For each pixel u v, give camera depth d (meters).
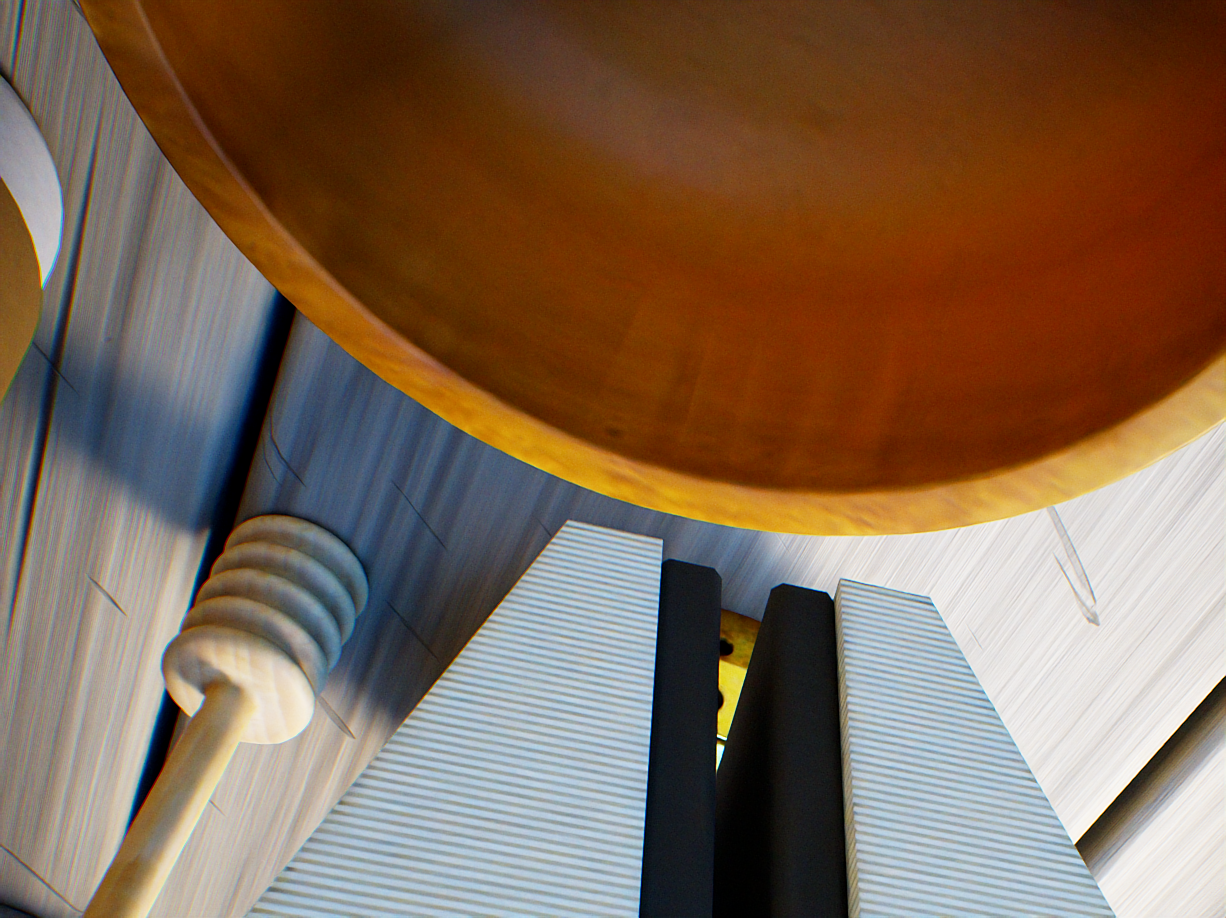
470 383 0.197
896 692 0.061
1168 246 0.199
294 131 0.193
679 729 0.058
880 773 0.057
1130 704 0.284
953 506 0.196
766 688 0.062
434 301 0.200
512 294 0.206
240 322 0.263
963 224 0.219
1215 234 0.192
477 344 0.200
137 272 0.260
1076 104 0.211
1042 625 0.276
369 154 0.201
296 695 0.274
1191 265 0.192
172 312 0.263
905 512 0.198
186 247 0.255
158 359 0.269
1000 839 0.057
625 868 0.052
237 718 0.272
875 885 0.054
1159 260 0.198
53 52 0.238
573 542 0.062
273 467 0.280
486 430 0.201
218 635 0.270
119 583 0.302
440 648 0.300
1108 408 0.188
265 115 0.190
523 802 0.052
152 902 0.254
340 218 0.195
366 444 0.274
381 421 0.270
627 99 0.219
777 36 0.212
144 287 0.261
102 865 0.357
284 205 0.189
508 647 0.057
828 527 0.201
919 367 0.208
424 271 0.201
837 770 0.058
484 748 0.054
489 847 0.051
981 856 0.056
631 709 0.057
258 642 0.270
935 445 0.198
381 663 0.305
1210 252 0.191
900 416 0.203
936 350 0.209
